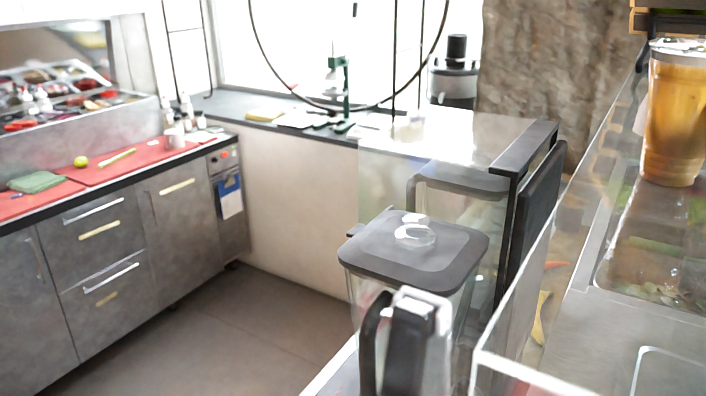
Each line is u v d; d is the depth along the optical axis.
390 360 0.321
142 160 2.300
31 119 2.217
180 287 2.606
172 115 2.664
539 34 1.728
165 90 3.030
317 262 2.777
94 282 2.165
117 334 2.330
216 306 2.743
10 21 2.219
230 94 3.196
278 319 2.639
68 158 2.247
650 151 0.535
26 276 1.908
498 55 1.823
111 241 2.192
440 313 0.313
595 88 1.690
